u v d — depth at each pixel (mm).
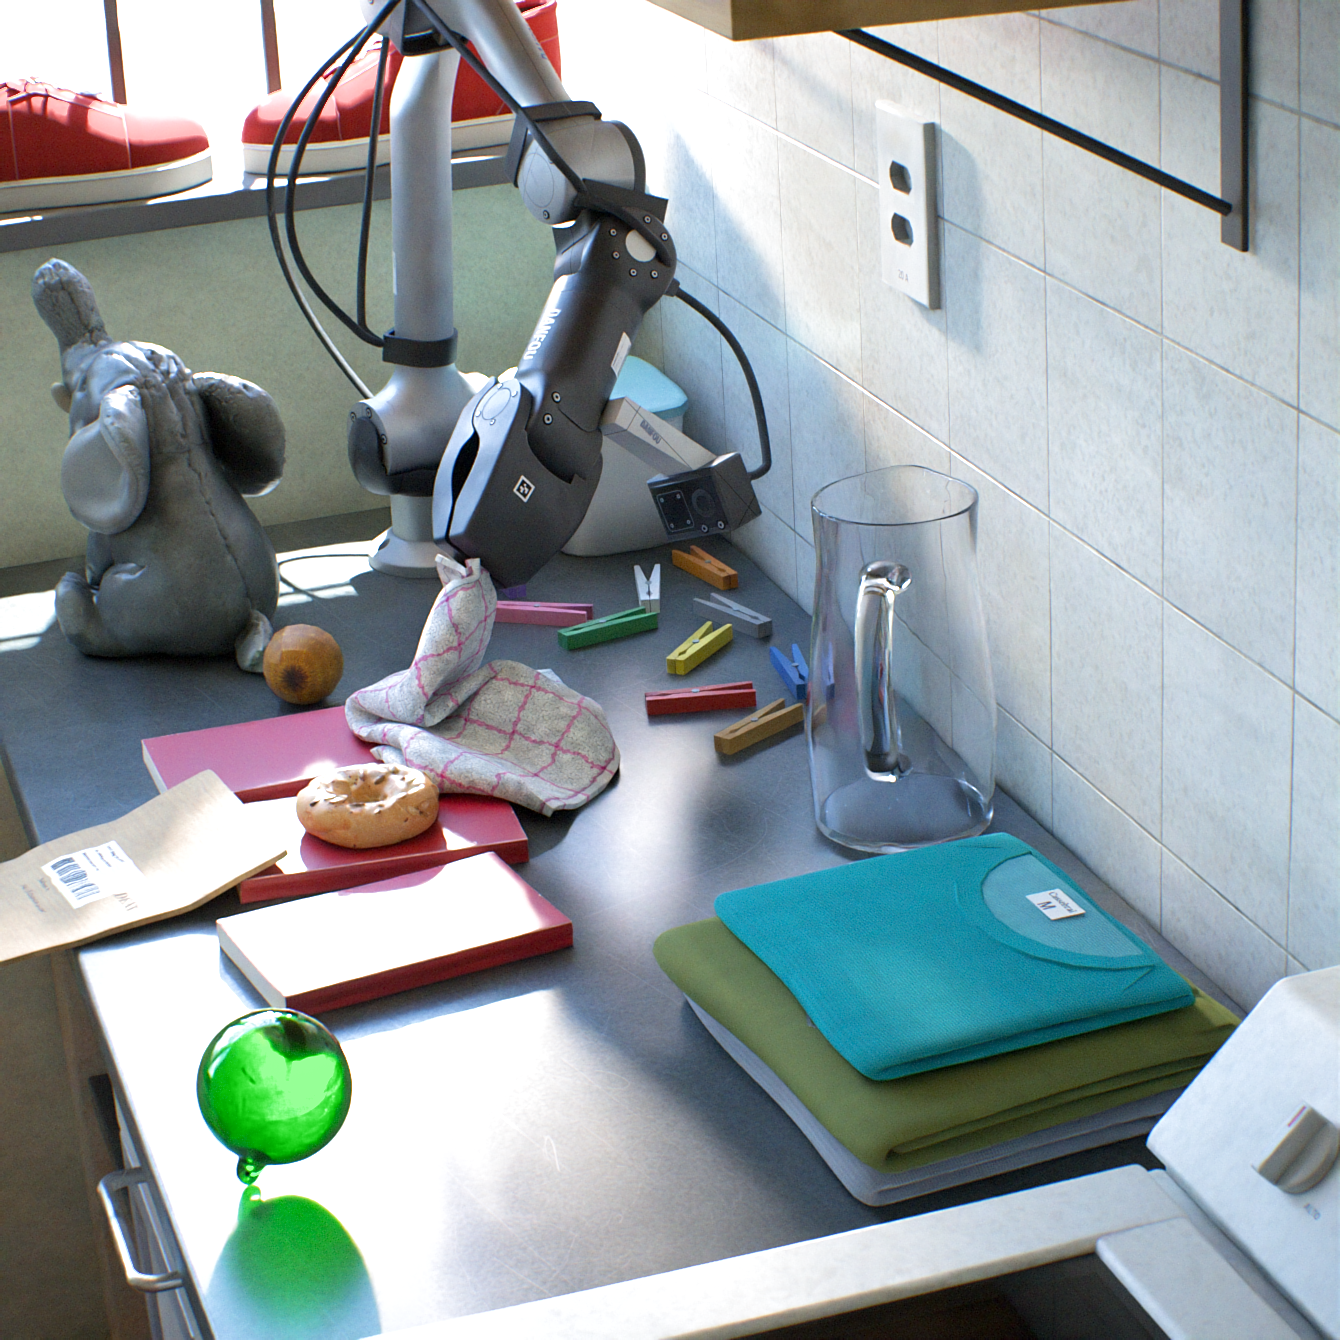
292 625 2179
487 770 1977
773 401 2316
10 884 1933
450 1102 1652
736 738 2066
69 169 2447
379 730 2037
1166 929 1795
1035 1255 1311
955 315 1950
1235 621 1647
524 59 2168
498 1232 1528
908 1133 1506
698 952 1690
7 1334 2772
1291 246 1519
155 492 2238
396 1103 1654
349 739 2083
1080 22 1704
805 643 2244
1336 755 1561
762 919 1679
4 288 2463
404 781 1947
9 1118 2702
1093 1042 1569
